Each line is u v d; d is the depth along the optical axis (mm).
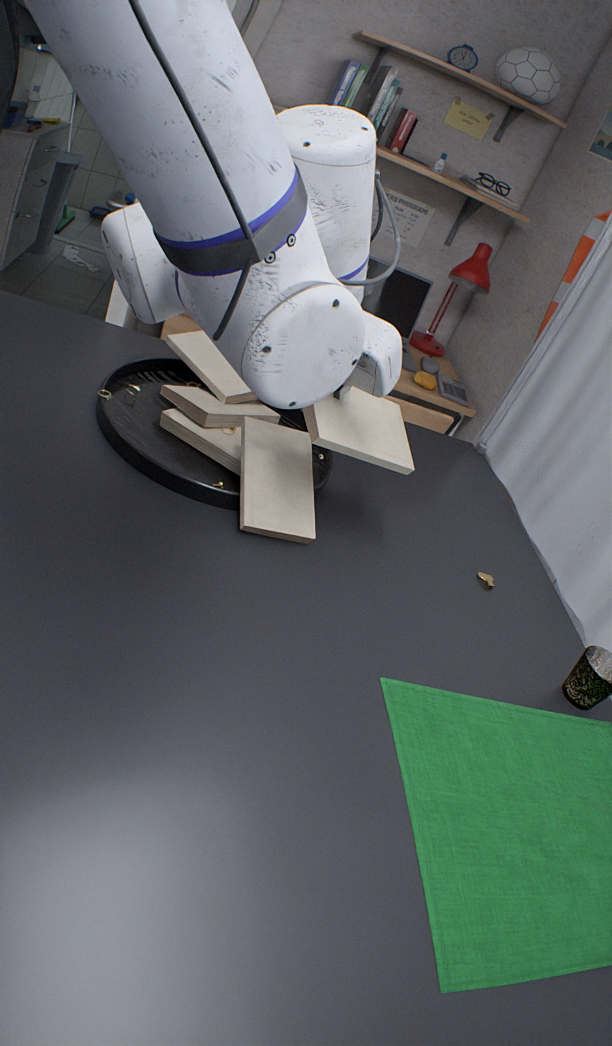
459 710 762
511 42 1757
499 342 2073
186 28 268
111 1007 392
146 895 478
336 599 833
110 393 943
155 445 933
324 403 788
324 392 488
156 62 277
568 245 1806
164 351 1186
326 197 542
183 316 1825
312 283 425
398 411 899
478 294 2320
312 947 492
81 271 3620
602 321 1124
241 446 905
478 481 1275
